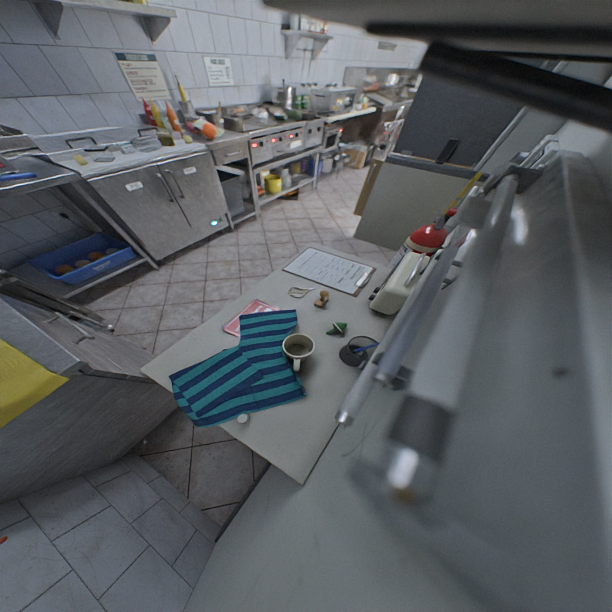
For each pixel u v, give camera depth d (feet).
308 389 1.668
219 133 5.200
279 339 1.935
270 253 6.671
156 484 2.895
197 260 6.294
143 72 4.646
